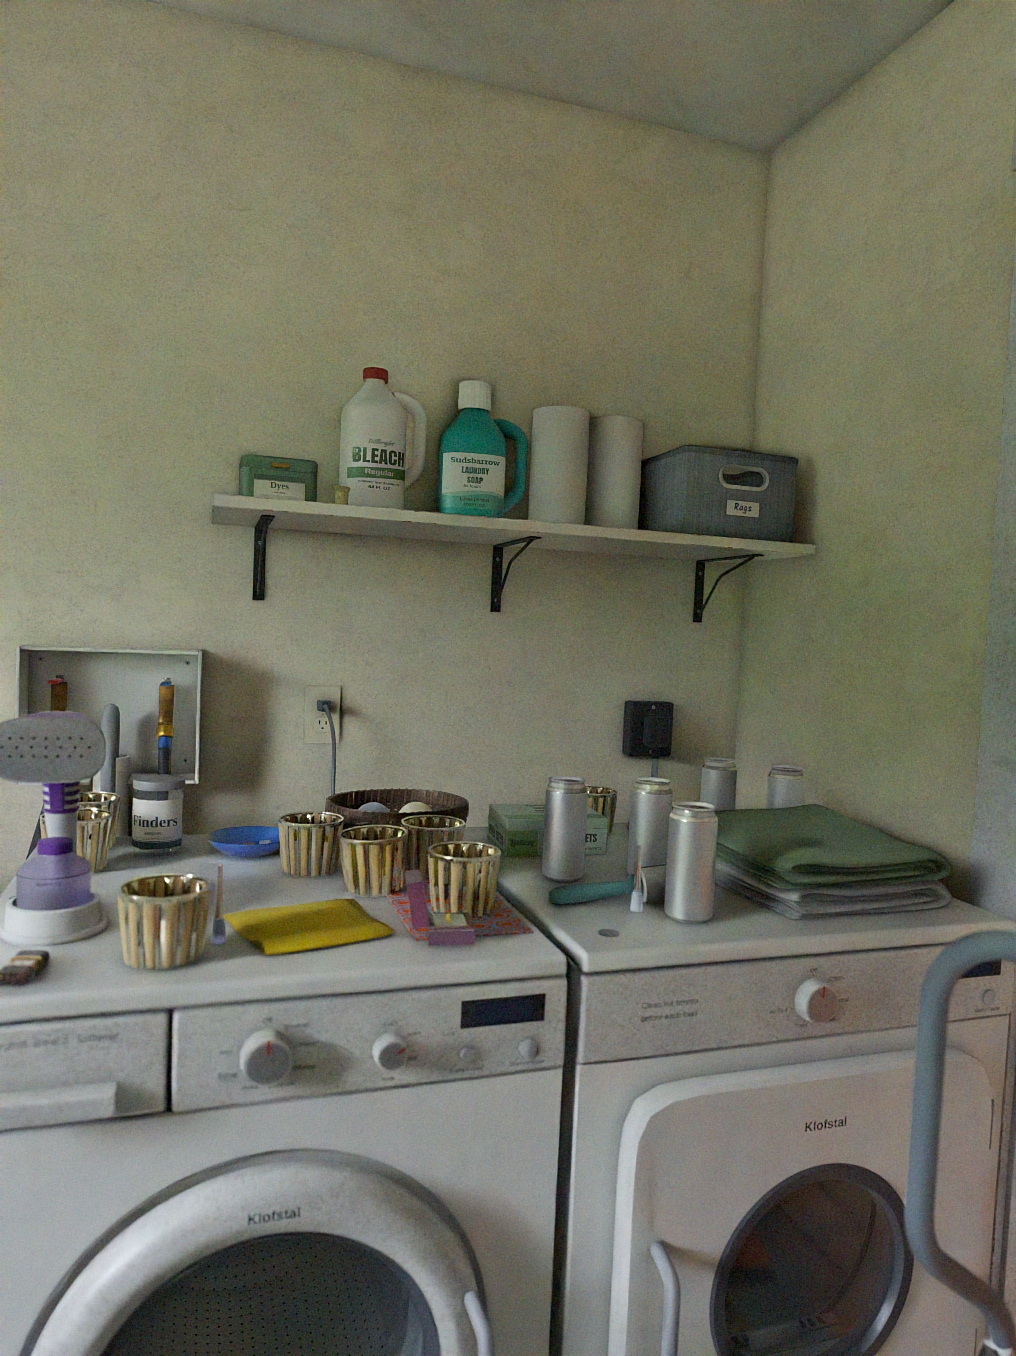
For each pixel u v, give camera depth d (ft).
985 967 4.254
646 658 6.612
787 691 6.300
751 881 4.442
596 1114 3.680
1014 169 4.537
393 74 5.792
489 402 5.623
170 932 3.230
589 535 5.387
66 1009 3.016
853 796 5.635
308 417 5.759
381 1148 3.403
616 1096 3.703
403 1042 3.334
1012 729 4.472
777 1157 3.830
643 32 5.404
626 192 6.339
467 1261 3.467
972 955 2.577
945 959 2.646
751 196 6.647
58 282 5.270
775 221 6.581
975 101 4.868
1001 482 4.572
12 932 3.439
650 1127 3.618
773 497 5.853
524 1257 3.618
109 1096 2.993
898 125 5.415
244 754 5.764
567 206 6.210
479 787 6.271
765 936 3.923
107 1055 3.062
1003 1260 4.502
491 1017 3.488
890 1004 4.096
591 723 6.507
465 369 6.058
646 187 6.384
